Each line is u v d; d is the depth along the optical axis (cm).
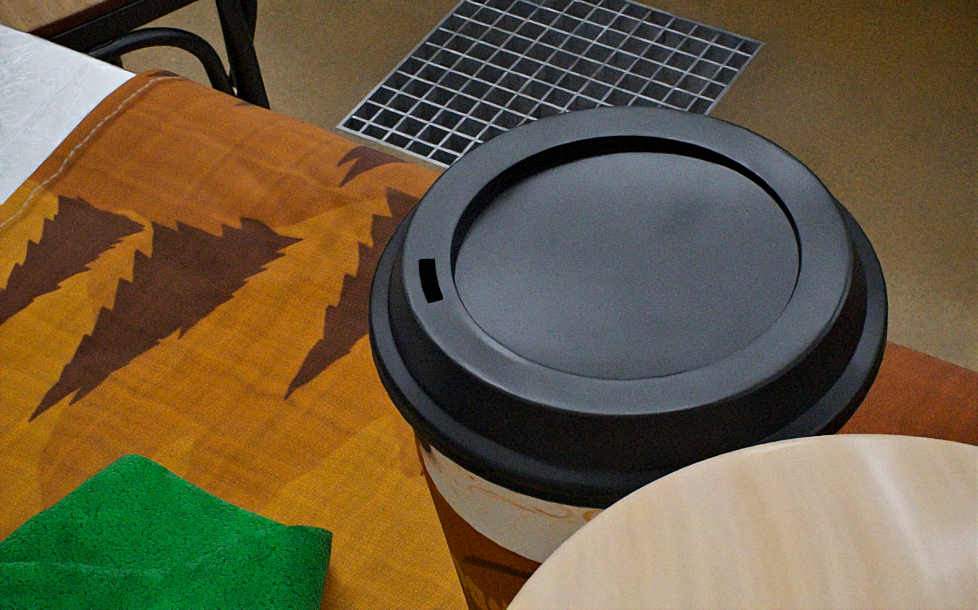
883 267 173.9
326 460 45.2
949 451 26.2
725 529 25.6
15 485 45.1
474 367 30.8
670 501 25.9
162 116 53.4
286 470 45.0
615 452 30.2
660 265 32.5
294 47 200.2
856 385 31.4
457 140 190.2
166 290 49.3
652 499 26.0
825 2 200.4
